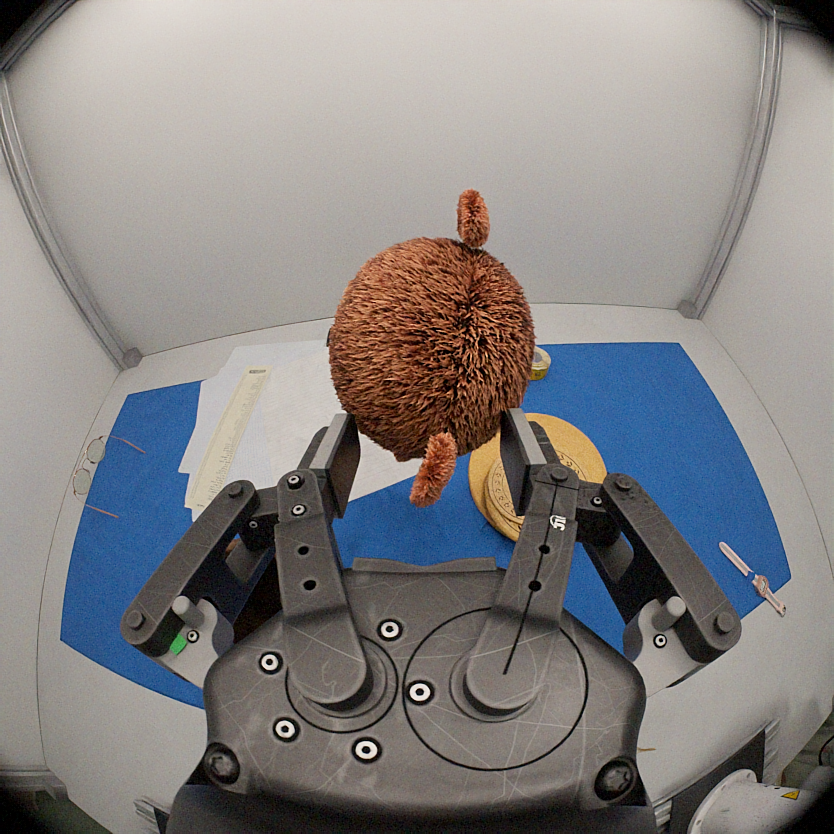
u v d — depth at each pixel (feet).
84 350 1.604
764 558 0.896
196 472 1.430
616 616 0.946
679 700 0.643
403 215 1.604
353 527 1.264
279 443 1.517
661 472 1.298
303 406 1.651
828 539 0.742
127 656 0.812
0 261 0.648
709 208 1.360
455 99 1.072
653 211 1.489
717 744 0.412
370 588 0.195
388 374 0.343
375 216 1.595
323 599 0.168
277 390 1.732
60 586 0.939
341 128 1.164
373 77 0.956
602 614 0.963
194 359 1.996
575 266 1.892
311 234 1.634
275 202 1.438
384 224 1.640
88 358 1.654
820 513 0.862
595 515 0.254
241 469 1.436
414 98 1.065
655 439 1.414
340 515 0.343
